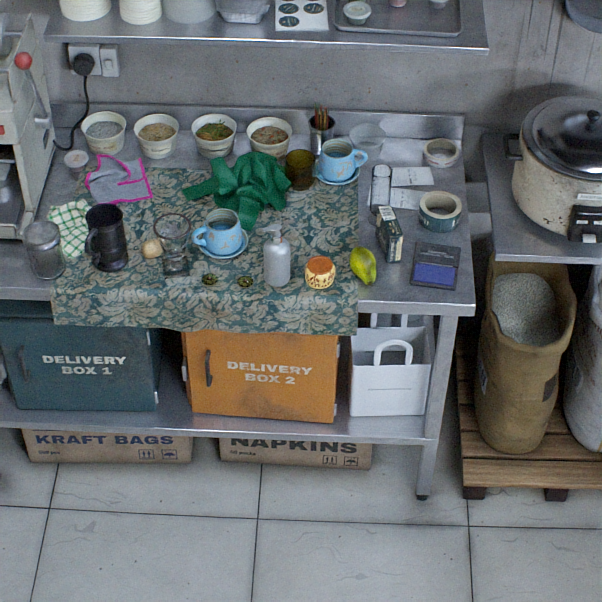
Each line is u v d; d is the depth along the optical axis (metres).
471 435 3.411
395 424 3.175
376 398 3.138
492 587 3.165
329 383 3.041
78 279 2.752
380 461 3.456
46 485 3.375
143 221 2.893
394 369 3.053
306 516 3.320
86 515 3.307
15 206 2.862
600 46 2.912
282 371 3.022
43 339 2.970
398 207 2.940
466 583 3.173
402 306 2.728
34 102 2.825
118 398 3.141
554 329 3.192
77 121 3.133
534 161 2.736
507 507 3.347
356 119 3.097
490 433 3.301
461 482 3.407
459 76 3.000
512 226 2.873
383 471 3.431
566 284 3.148
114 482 3.388
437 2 2.701
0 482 3.378
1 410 3.184
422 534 3.282
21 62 2.581
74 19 2.675
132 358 3.022
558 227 2.798
